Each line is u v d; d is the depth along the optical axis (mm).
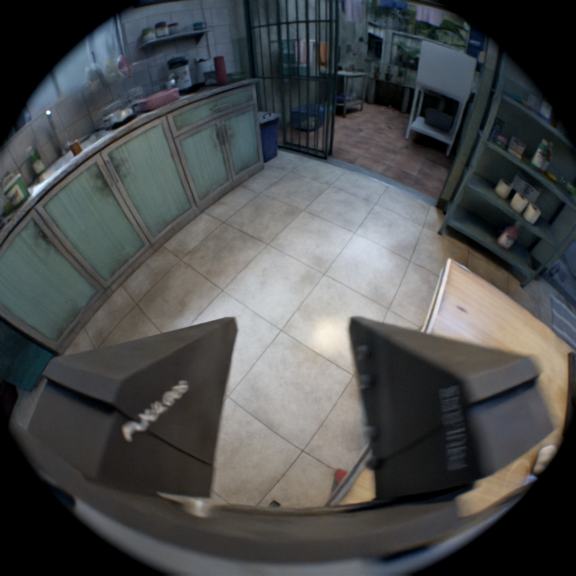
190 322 1134
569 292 1071
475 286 333
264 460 767
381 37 6379
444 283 340
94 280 1067
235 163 1618
